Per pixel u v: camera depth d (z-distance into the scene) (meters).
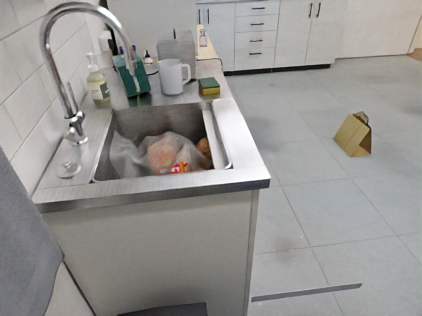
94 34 1.341
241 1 3.070
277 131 2.507
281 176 2.020
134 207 0.692
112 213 0.694
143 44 1.640
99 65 1.371
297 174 2.033
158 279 0.888
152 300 0.957
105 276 0.843
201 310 0.854
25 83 0.683
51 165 0.744
